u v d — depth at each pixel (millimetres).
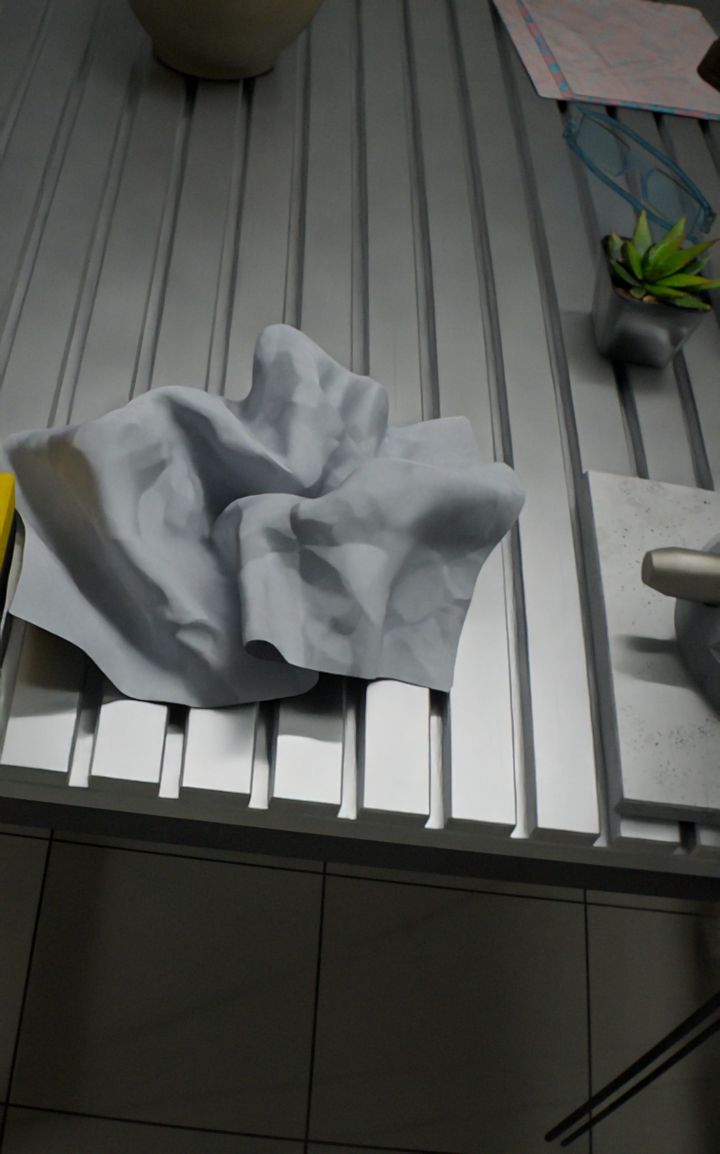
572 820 578
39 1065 1429
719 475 701
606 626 621
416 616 612
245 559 573
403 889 1565
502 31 972
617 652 612
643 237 719
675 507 666
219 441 608
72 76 879
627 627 621
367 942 1527
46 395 700
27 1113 1399
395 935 1533
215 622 591
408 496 566
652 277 699
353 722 614
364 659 573
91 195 800
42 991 1475
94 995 1476
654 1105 1431
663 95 923
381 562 568
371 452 654
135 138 838
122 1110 1407
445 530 593
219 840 637
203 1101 1417
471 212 818
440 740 611
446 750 599
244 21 813
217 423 604
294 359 630
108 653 596
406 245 791
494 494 592
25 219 783
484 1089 1436
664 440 713
